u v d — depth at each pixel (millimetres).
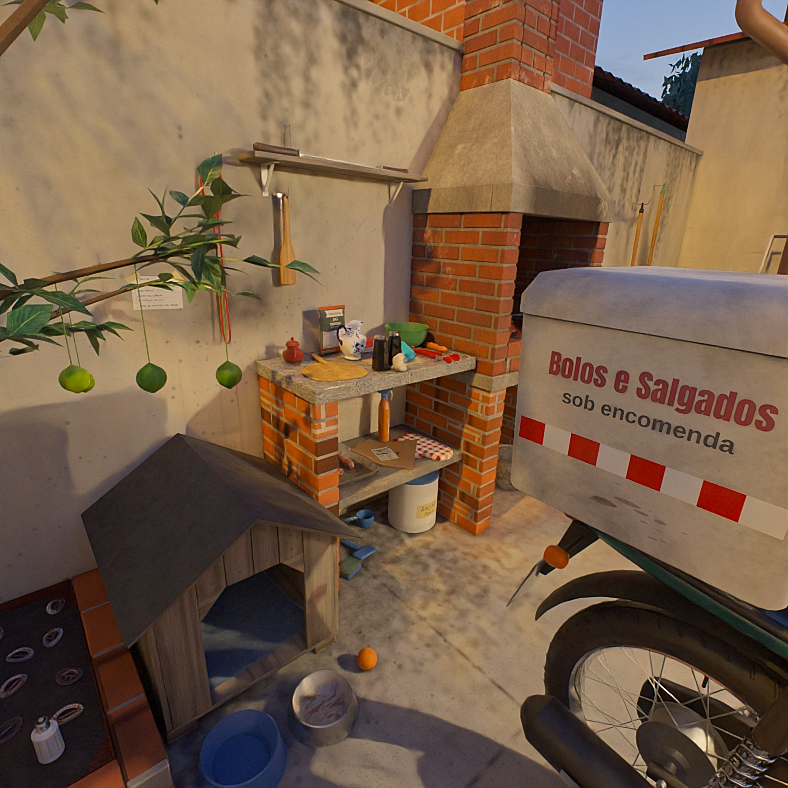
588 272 692
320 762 1187
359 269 1949
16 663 1245
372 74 1747
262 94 1510
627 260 3557
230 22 1392
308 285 1811
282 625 1521
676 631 853
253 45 1452
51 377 1339
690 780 884
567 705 1091
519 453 821
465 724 1296
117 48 1234
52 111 1183
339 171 1697
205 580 1131
